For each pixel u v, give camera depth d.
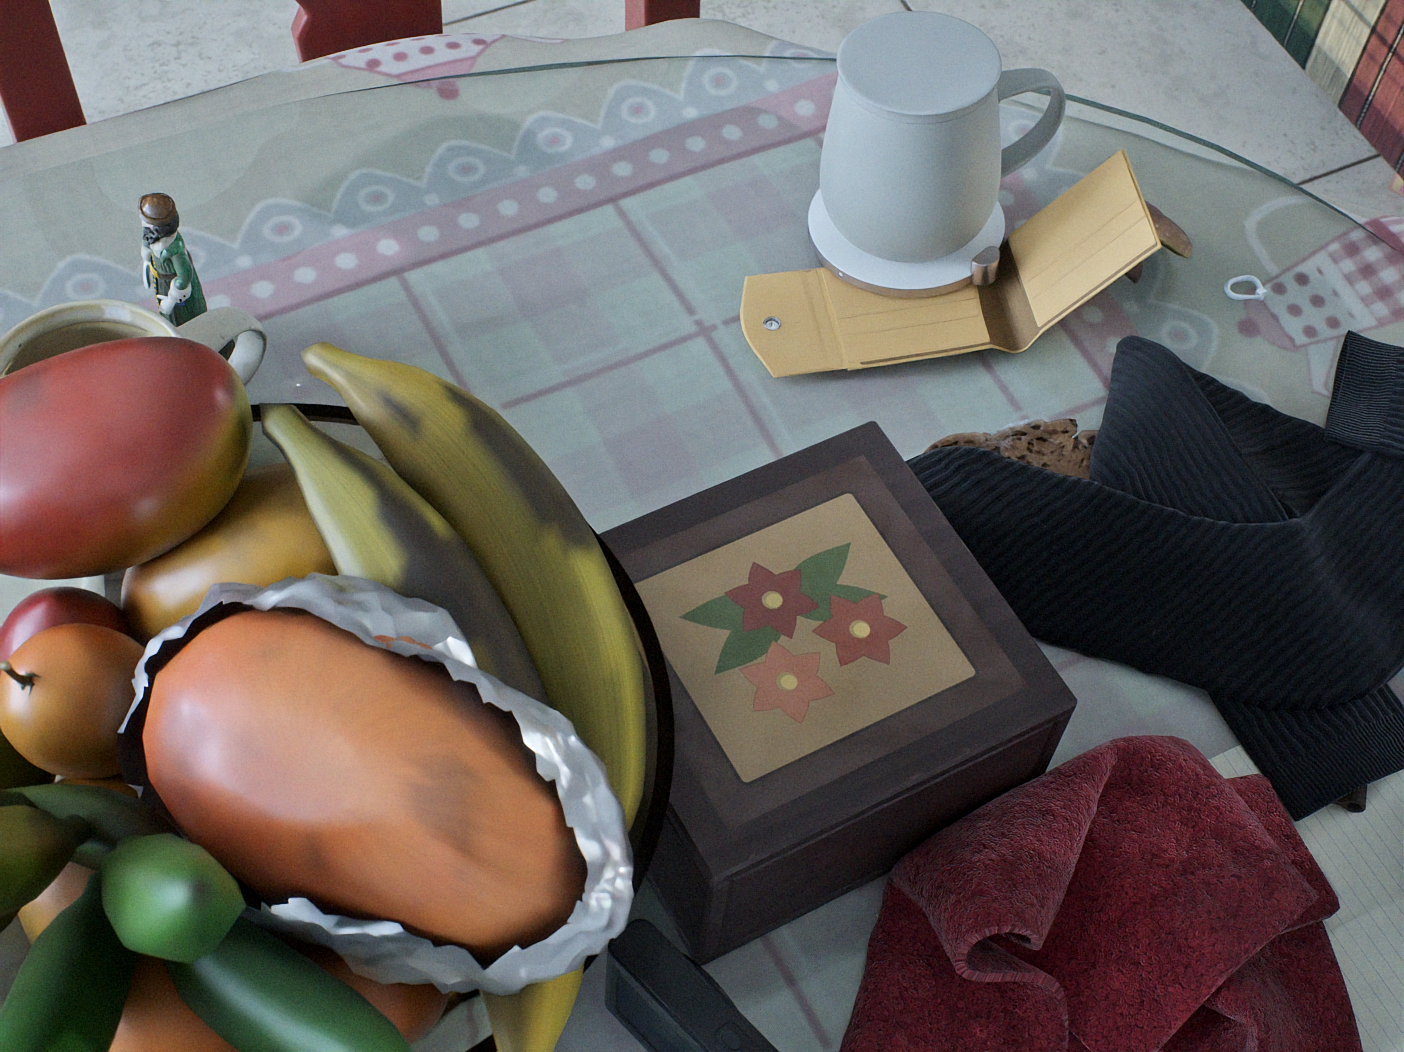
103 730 0.670
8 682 0.671
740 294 1.011
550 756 0.619
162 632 0.661
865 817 0.765
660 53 1.097
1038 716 0.782
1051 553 0.916
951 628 0.801
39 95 1.046
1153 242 0.948
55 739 0.666
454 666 0.622
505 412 0.959
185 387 0.691
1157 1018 0.789
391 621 0.641
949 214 0.966
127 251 0.995
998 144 0.970
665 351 0.987
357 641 0.633
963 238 0.985
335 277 0.997
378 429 0.751
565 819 0.615
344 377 0.768
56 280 0.982
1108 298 1.029
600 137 1.063
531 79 1.082
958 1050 0.789
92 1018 0.588
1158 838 0.820
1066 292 0.978
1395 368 0.998
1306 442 0.975
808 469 0.838
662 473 0.947
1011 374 0.996
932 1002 0.797
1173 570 0.914
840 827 0.760
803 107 1.086
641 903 0.828
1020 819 0.801
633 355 0.984
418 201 1.029
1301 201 1.074
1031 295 0.993
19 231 0.995
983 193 0.972
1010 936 0.795
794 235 1.036
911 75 0.937
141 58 2.111
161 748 0.635
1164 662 0.899
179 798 0.630
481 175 1.042
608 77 1.086
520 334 0.986
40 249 0.991
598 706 0.694
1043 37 2.236
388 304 0.990
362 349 0.974
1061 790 0.814
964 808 0.820
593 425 0.959
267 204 1.019
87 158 1.020
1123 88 2.201
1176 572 0.914
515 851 0.603
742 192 1.049
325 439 0.703
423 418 0.744
